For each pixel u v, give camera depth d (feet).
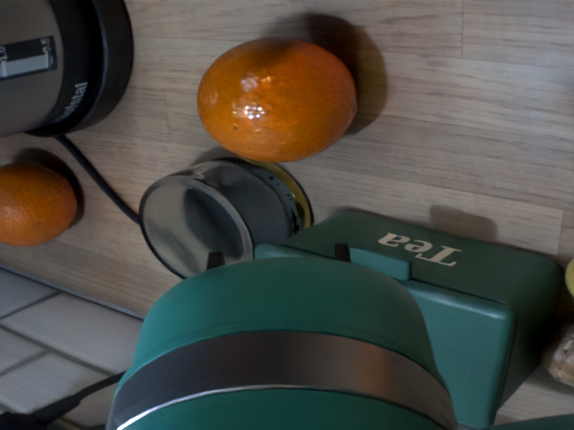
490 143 1.273
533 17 1.129
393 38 1.284
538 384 1.430
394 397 0.495
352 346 0.528
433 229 1.415
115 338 1.953
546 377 1.413
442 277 1.224
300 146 1.254
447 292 1.170
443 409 0.530
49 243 2.161
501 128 1.249
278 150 1.255
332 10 1.324
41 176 1.837
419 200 1.404
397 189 1.421
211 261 0.791
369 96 1.365
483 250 1.315
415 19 1.244
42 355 1.886
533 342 1.268
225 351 0.517
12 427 1.385
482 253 1.304
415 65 1.285
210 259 0.794
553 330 1.283
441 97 1.285
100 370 1.819
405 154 1.377
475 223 1.359
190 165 1.696
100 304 2.143
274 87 1.192
